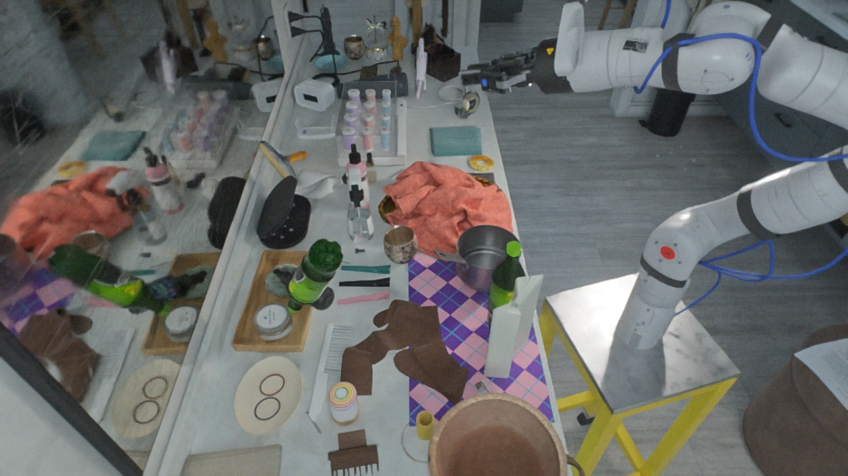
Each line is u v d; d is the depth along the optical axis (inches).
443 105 66.33
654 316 41.01
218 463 33.01
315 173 54.28
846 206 28.12
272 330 39.37
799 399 58.96
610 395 41.05
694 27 23.70
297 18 65.18
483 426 34.18
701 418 47.75
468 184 50.23
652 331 42.33
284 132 60.63
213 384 37.78
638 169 113.26
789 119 92.92
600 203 104.98
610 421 41.25
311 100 64.14
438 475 30.76
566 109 131.27
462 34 112.77
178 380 33.90
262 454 33.45
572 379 76.27
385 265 45.34
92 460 24.81
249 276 45.31
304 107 65.82
